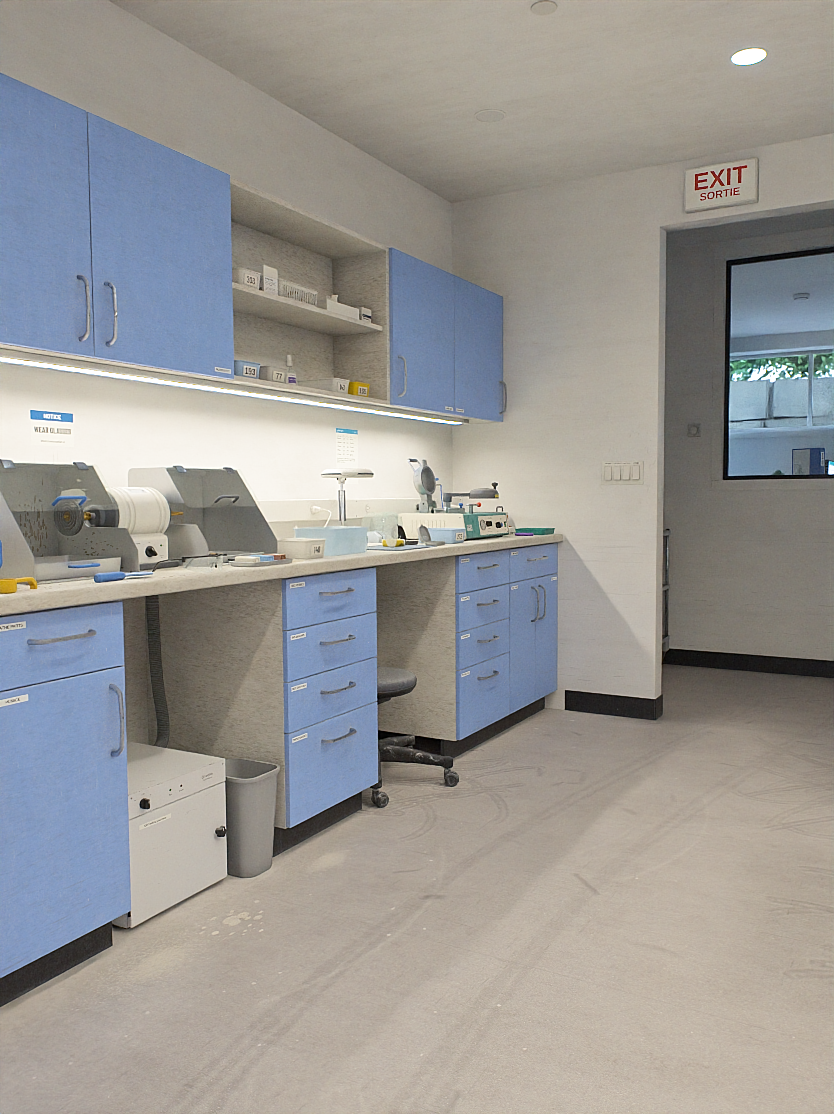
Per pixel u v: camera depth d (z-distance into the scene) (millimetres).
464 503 4895
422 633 3778
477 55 3205
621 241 4396
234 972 2123
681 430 5785
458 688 3712
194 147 3175
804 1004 1974
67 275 2361
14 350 2305
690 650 5835
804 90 3502
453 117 3730
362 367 3821
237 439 3409
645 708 4471
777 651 5582
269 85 3428
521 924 2351
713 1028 1888
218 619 2840
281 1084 1718
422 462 4165
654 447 4378
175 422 3131
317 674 2854
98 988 2058
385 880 2625
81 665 2062
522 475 4721
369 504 4074
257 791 2626
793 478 5506
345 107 3627
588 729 4293
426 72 3331
